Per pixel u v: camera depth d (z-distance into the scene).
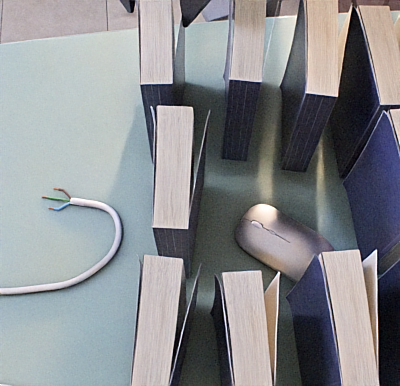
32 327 0.645
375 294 0.485
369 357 0.464
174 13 1.692
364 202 0.642
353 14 0.590
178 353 0.480
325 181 0.708
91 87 0.749
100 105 0.740
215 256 0.675
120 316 0.651
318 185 0.706
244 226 0.669
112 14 1.689
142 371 0.459
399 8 1.157
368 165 0.618
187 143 0.528
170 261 0.490
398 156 0.528
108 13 1.691
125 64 0.761
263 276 0.668
